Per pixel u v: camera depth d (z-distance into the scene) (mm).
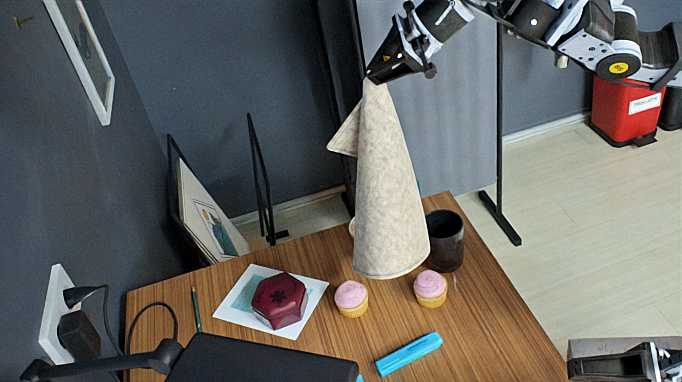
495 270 1113
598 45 736
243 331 1052
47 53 1167
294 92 2200
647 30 2657
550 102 2685
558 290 2008
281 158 2336
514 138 2705
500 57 1877
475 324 1020
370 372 963
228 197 2347
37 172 947
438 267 1108
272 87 2157
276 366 498
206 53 2002
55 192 998
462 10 687
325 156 2406
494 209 2316
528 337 989
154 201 1751
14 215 823
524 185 2461
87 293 897
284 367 497
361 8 1621
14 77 965
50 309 829
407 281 1111
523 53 2480
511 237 2198
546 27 727
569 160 2568
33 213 887
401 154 820
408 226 844
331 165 2442
